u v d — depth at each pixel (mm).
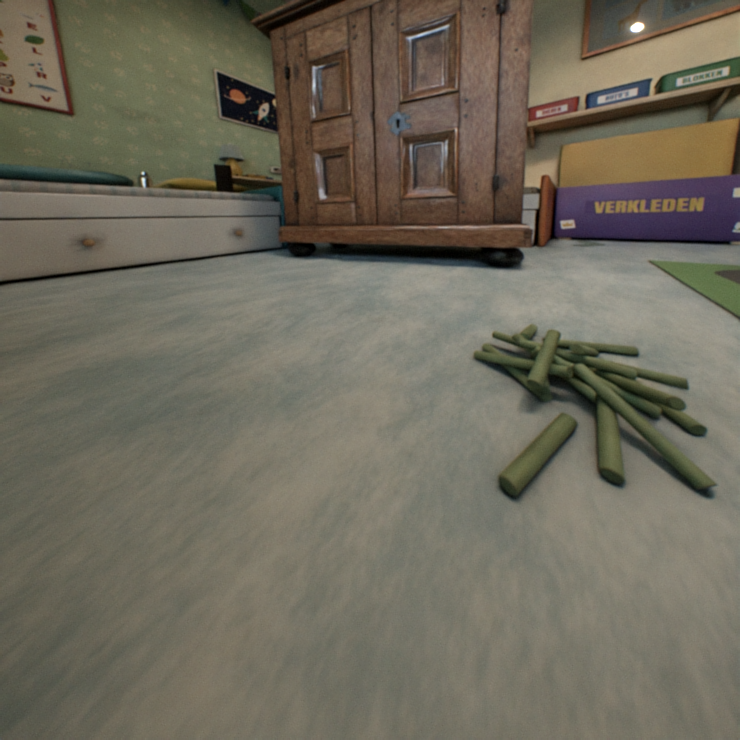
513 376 251
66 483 158
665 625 99
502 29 671
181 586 112
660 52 1474
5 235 686
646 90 1394
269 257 1073
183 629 100
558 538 126
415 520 134
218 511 141
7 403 230
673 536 125
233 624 101
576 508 138
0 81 1193
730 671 88
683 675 88
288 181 1026
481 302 464
